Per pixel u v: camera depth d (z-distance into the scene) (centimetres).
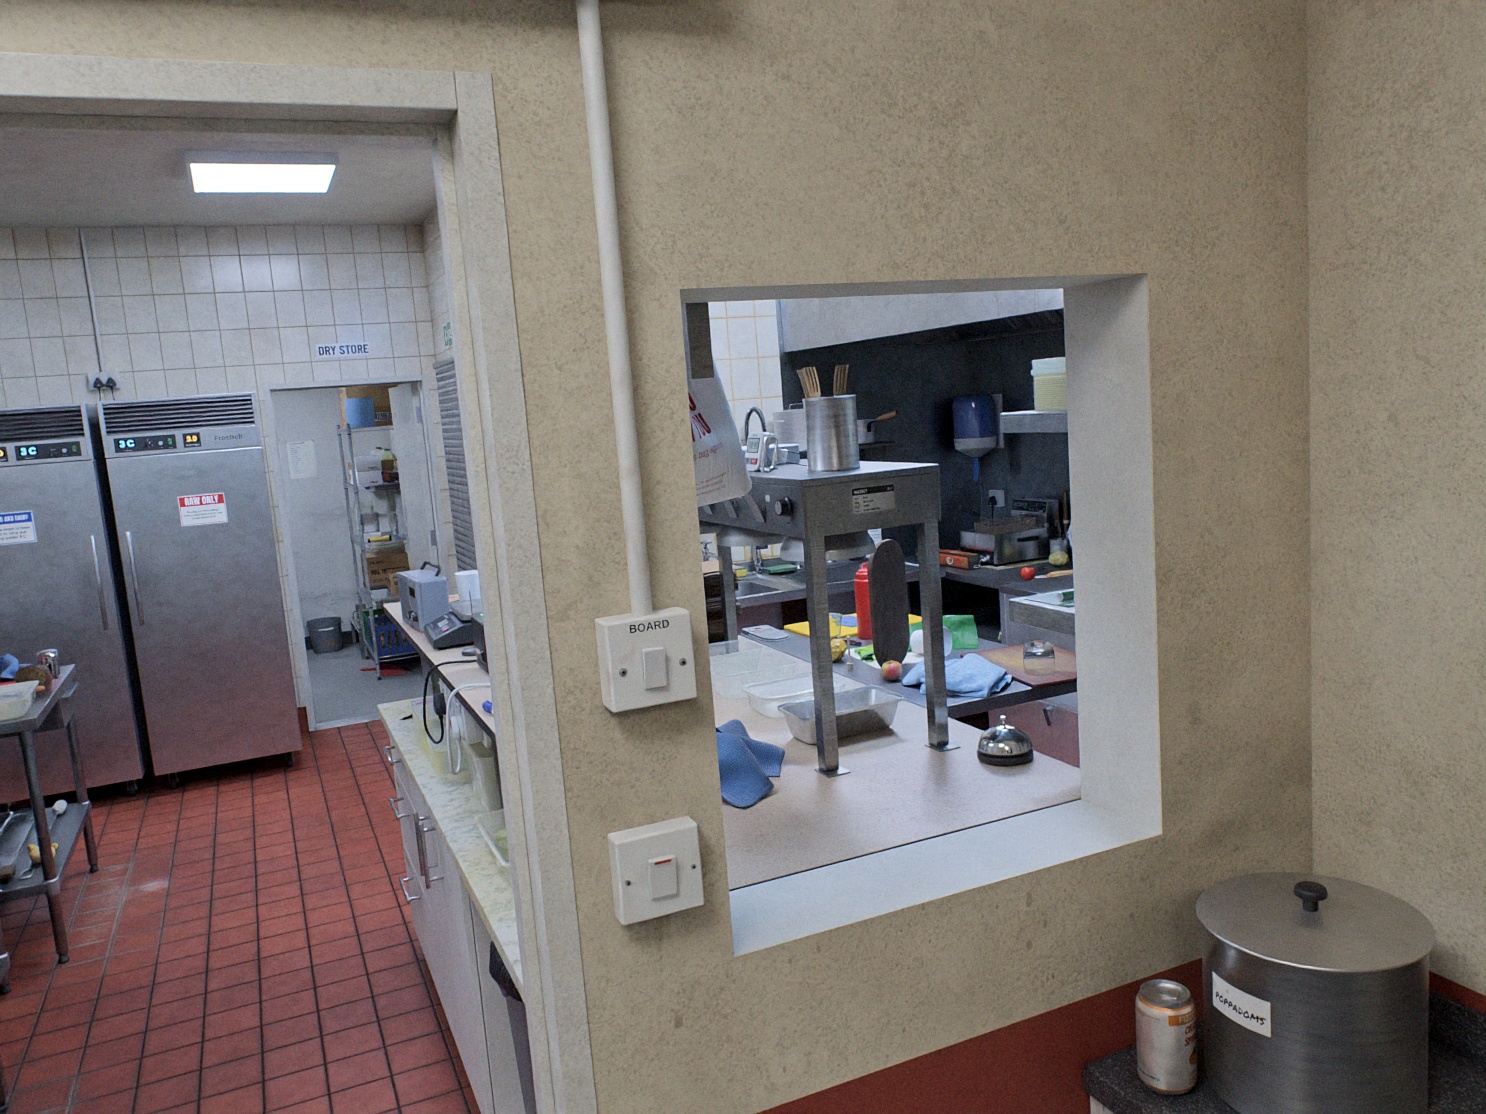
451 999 300.1
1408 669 135.5
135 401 547.1
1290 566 144.8
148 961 389.7
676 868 110.8
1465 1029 133.1
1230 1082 127.3
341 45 94.2
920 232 118.2
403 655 877.4
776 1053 120.8
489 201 100.0
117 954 397.2
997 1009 132.4
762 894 131.9
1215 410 137.1
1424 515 131.3
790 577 573.6
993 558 554.2
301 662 669.1
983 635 538.5
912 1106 128.8
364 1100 299.2
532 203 101.8
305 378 655.2
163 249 619.8
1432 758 134.2
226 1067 320.1
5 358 595.2
